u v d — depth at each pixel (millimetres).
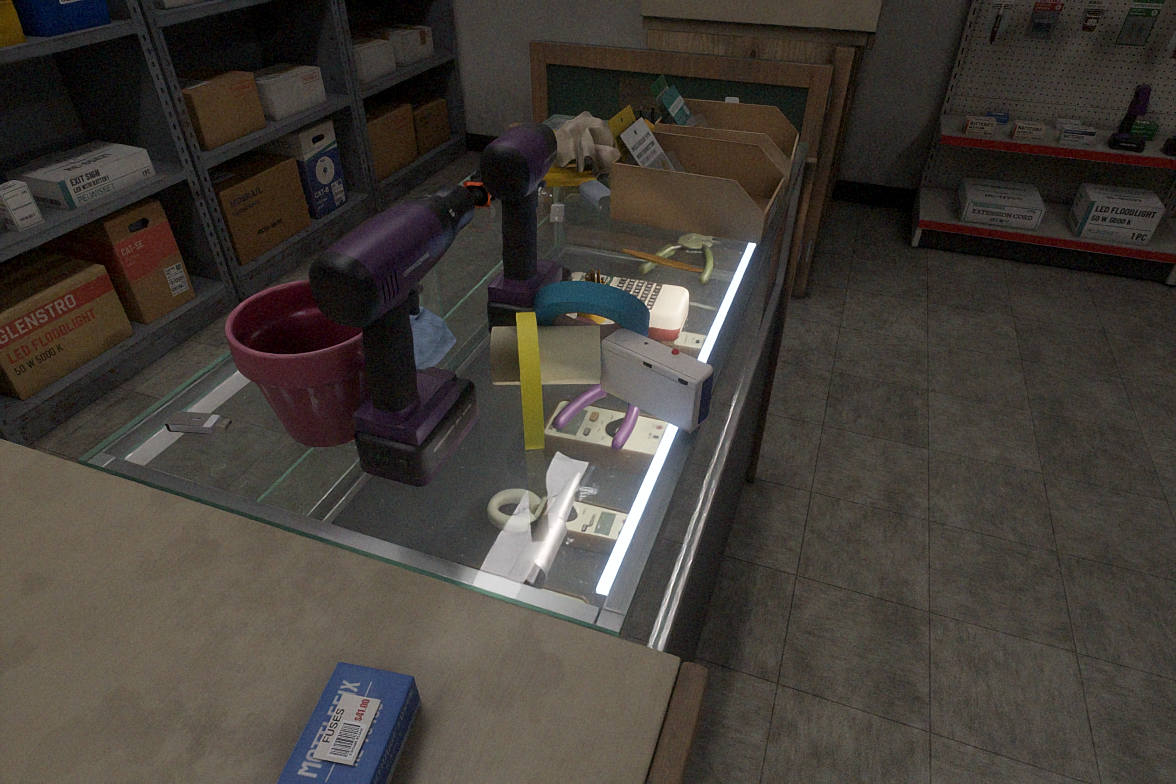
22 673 516
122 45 2262
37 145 2401
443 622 551
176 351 2537
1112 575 1766
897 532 1875
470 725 486
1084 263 3001
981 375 2432
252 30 3121
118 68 2320
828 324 2689
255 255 2882
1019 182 3262
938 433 2191
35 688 507
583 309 738
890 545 1840
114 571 589
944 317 2731
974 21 2974
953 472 2055
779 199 1164
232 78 2598
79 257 2417
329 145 3138
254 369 628
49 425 2180
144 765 465
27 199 2027
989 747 1429
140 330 2460
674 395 715
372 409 637
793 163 1302
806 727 1460
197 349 2547
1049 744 1434
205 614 556
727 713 1483
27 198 2026
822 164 2526
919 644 1612
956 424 2226
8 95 2289
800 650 1600
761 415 1871
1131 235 2898
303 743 442
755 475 2010
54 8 1966
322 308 548
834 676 1550
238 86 2625
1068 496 1980
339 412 679
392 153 3587
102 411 2268
